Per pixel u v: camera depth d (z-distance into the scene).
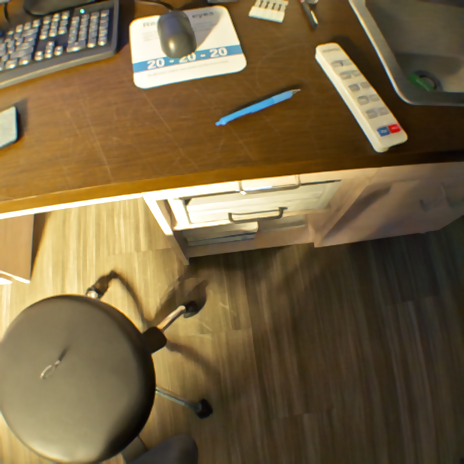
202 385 1.043
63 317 0.626
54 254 1.187
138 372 0.599
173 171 0.438
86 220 1.230
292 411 1.012
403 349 1.068
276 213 0.840
